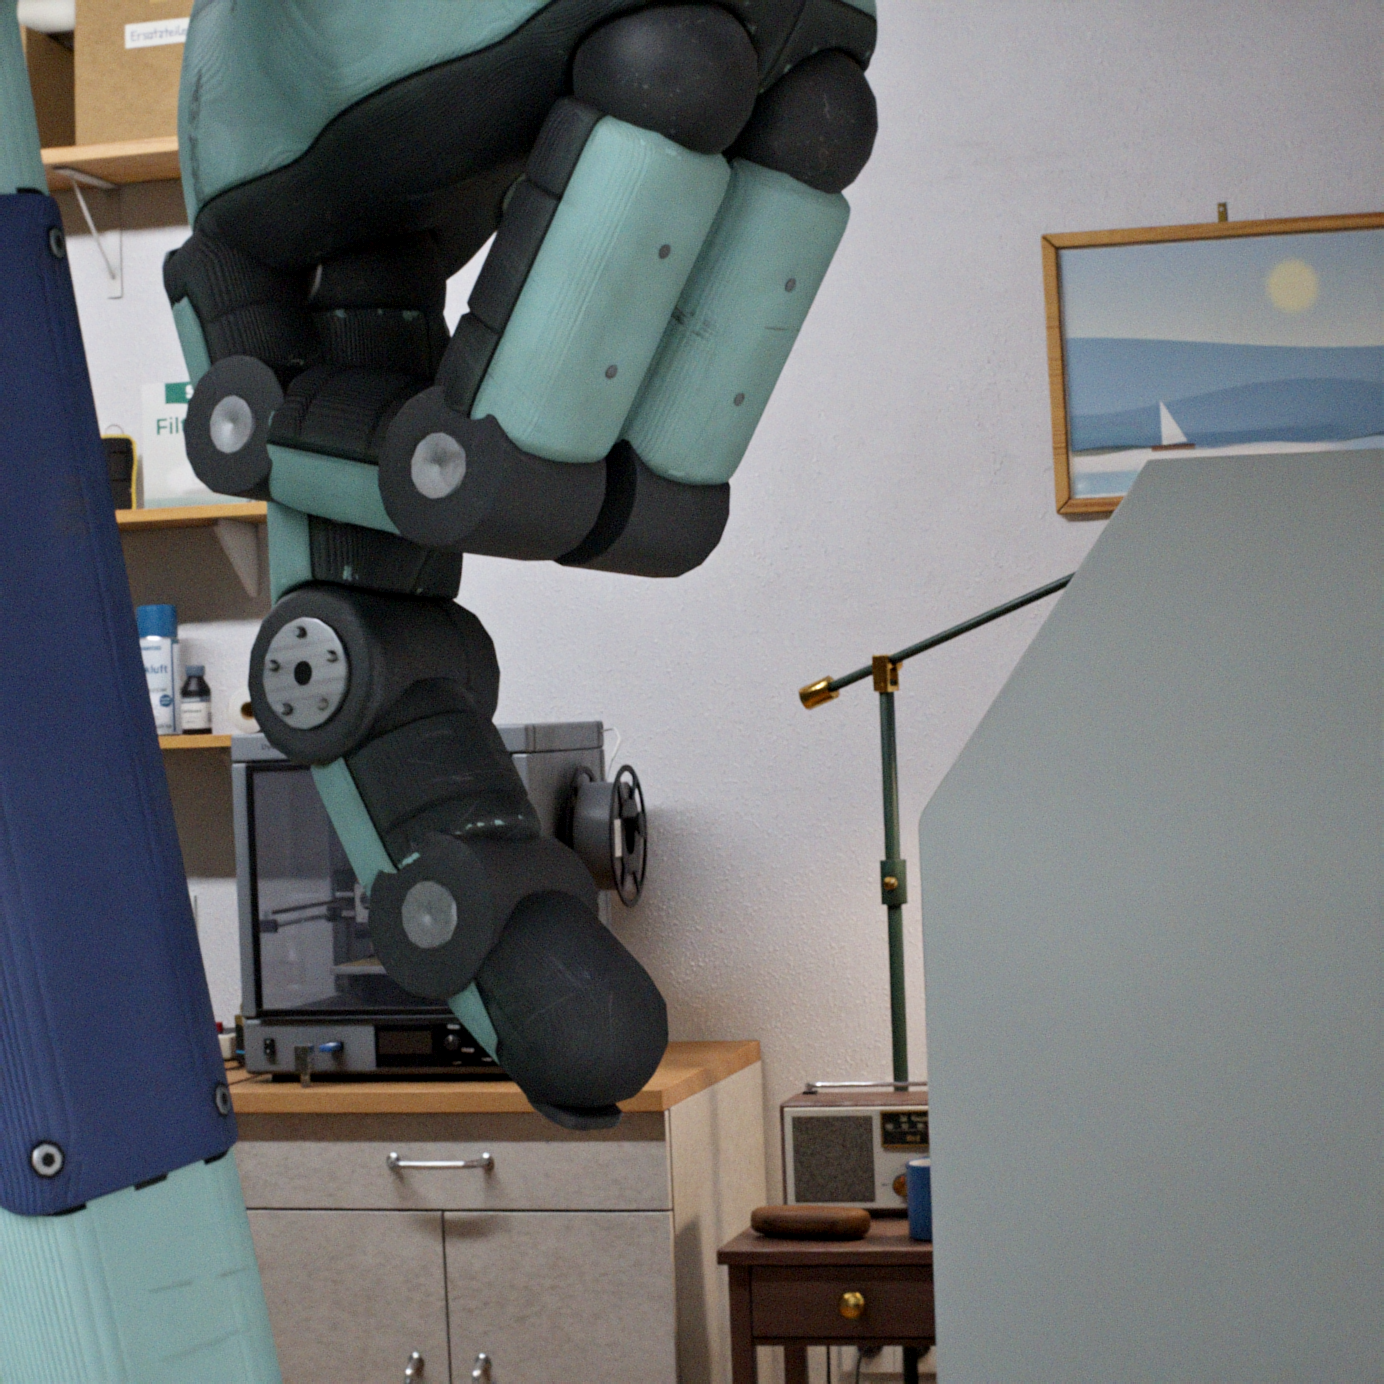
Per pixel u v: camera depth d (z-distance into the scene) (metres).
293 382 0.470
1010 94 4.700
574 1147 4.228
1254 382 4.617
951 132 4.720
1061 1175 0.924
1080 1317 0.923
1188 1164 0.916
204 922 4.974
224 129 0.475
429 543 0.449
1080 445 4.672
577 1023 0.451
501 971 0.457
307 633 0.476
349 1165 4.296
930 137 4.726
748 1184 4.653
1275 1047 0.911
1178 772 0.917
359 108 0.455
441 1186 4.268
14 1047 0.348
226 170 0.474
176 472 4.891
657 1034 0.457
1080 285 4.672
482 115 0.452
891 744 4.312
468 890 0.461
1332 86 4.598
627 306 0.443
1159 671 0.918
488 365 0.444
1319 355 4.597
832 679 4.370
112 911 0.361
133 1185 0.359
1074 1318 0.923
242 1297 0.372
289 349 0.476
